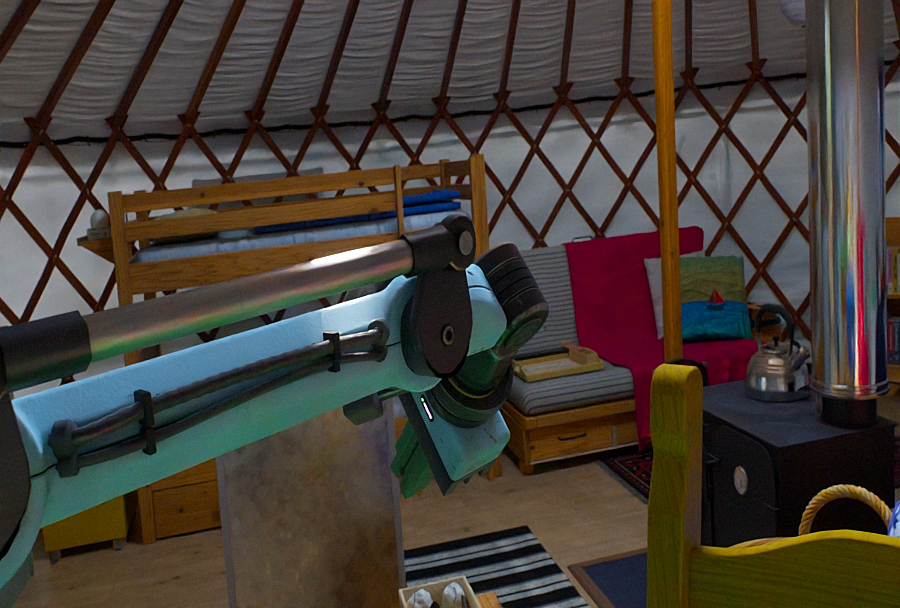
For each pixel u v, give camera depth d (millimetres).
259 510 2096
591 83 5340
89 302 4235
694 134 5284
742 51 4991
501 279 537
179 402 359
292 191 3713
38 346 290
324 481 2135
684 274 4501
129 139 4383
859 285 2164
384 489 2179
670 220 3055
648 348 4402
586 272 4641
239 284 351
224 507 2072
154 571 3413
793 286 5156
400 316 458
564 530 3393
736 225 5265
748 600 709
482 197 3905
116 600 3199
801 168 5063
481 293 513
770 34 4827
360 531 2171
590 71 5230
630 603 2776
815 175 2210
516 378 4124
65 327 298
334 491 2144
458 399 582
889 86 4757
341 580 2168
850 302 2175
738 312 4376
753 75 5070
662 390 739
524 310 529
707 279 4459
